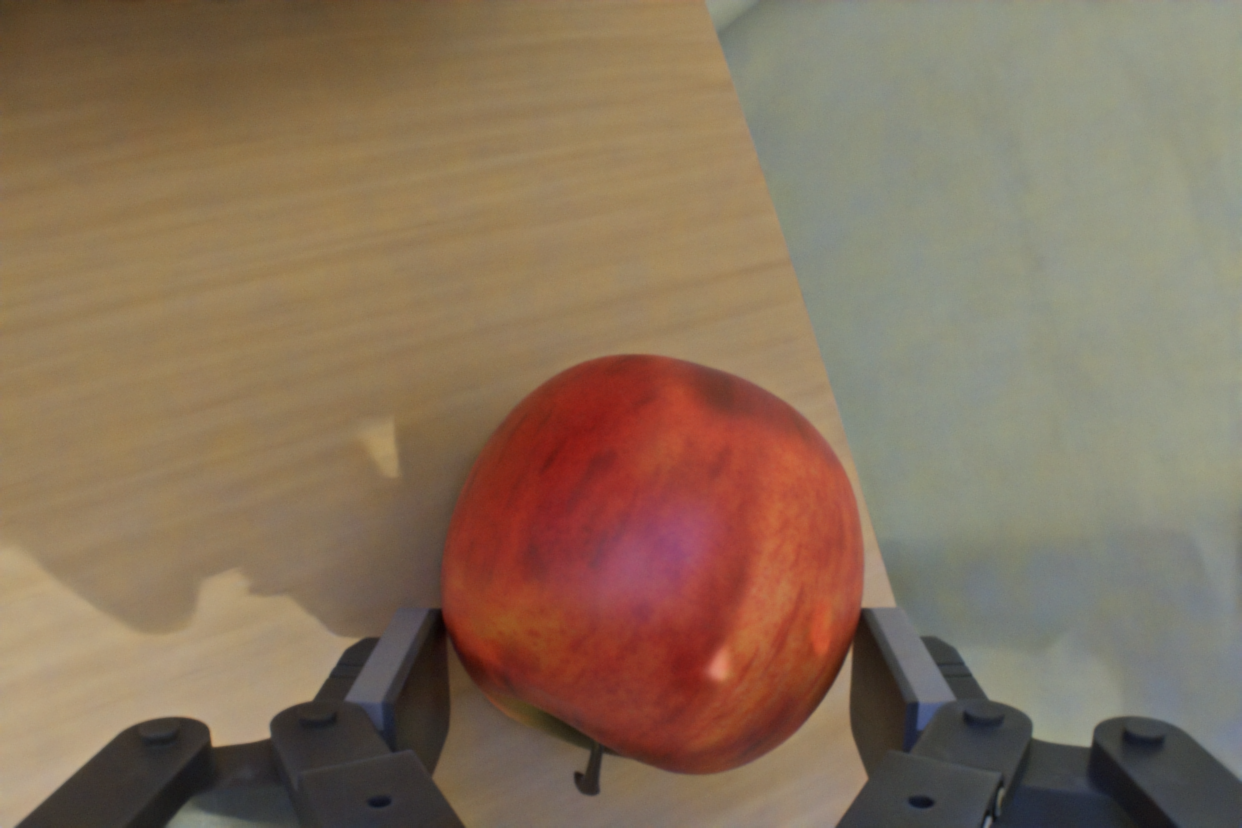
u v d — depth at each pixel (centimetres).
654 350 22.5
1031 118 74.5
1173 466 72.3
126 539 17.1
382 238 20.0
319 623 18.4
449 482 19.9
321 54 19.9
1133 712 80.0
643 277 22.6
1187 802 10.7
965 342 85.3
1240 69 60.8
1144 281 70.6
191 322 18.1
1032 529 84.3
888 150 86.5
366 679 14.6
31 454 16.6
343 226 19.6
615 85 23.0
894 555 98.4
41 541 16.5
